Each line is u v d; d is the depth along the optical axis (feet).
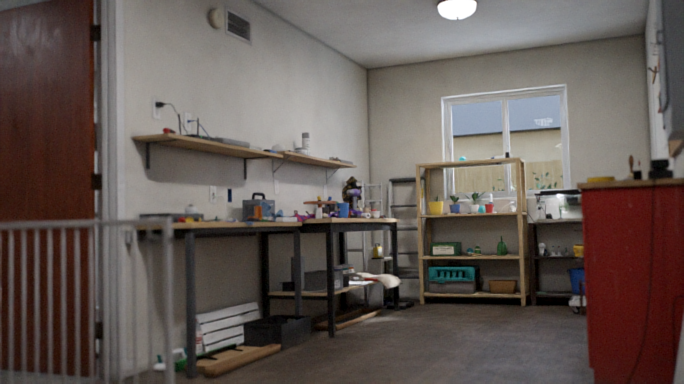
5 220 11.920
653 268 9.425
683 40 7.872
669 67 7.920
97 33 11.414
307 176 18.062
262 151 14.259
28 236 11.678
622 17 17.758
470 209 20.751
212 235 13.603
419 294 21.743
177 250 12.622
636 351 9.471
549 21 17.939
